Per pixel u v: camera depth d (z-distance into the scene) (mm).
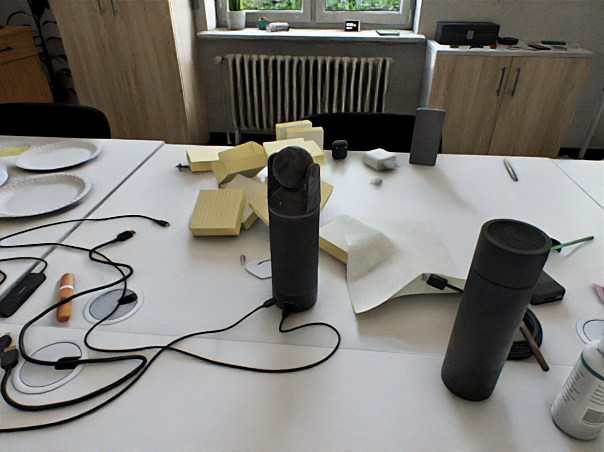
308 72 3043
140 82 2803
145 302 690
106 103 2917
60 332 612
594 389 431
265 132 3339
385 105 2962
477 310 443
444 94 2591
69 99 3402
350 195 1017
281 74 2989
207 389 529
